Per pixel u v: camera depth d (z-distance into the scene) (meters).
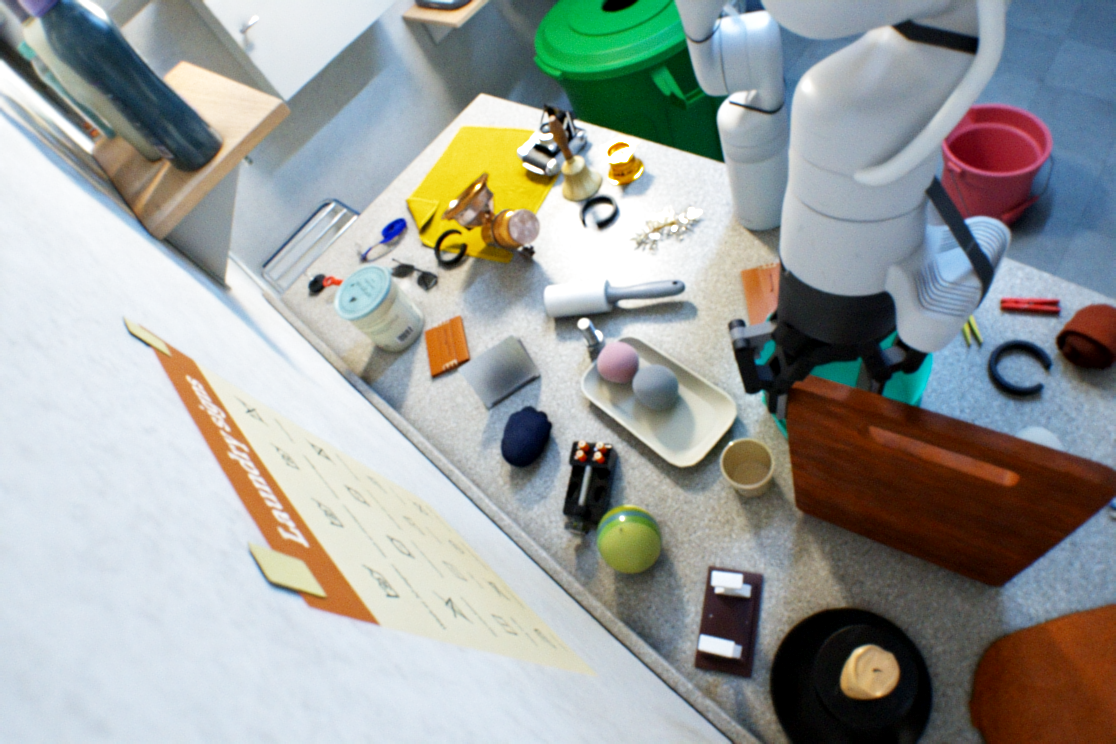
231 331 0.535
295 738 0.117
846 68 0.258
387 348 1.081
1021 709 0.511
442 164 1.349
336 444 0.452
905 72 0.240
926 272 0.291
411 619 0.234
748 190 0.872
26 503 0.112
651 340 0.905
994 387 0.689
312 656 0.153
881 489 0.522
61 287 0.248
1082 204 1.653
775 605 0.661
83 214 0.434
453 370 1.018
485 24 2.187
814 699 0.596
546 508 0.825
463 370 0.906
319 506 0.275
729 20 0.706
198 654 0.117
